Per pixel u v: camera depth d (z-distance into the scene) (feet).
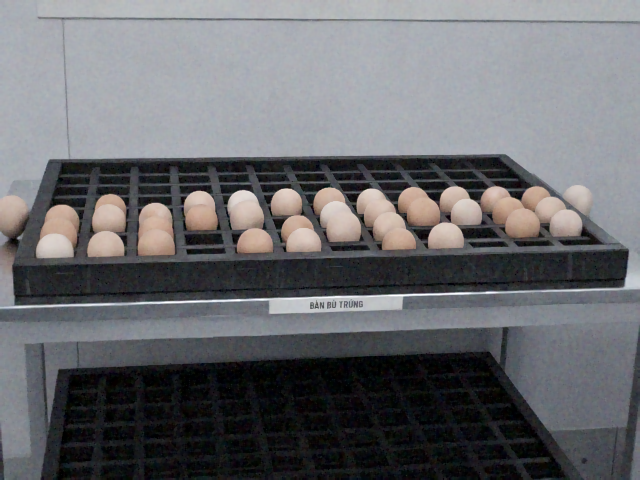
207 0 5.947
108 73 6.002
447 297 4.408
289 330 4.370
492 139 6.436
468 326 4.479
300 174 5.726
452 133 6.389
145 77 6.037
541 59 6.332
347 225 4.657
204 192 4.993
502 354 6.564
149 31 5.966
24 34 5.876
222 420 5.654
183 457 5.284
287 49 6.103
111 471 5.209
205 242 4.733
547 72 6.360
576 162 6.556
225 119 6.172
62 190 5.372
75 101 6.022
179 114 6.126
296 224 4.639
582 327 6.898
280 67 6.128
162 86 6.065
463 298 4.420
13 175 6.096
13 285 4.242
